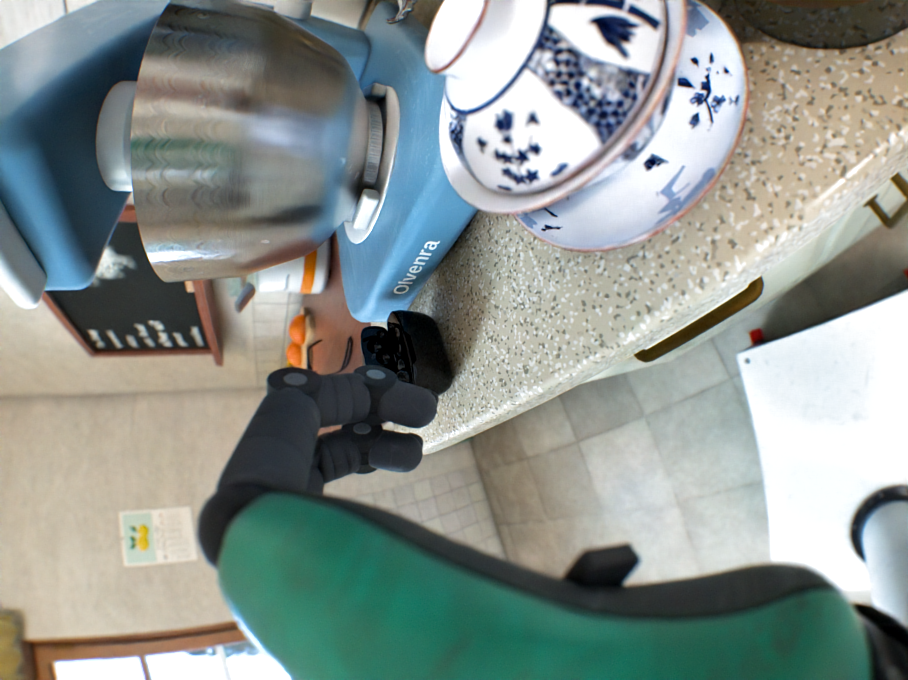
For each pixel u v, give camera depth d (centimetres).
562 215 12.7
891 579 12.6
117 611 56.9
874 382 26.6
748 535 58.8
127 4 11.8
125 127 11.5
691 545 72.2
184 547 83.0
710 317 16.9
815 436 34.3
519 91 6.7
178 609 69.9
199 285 56.0
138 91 8.1
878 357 26.2
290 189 15.1
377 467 13.5
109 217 14.3
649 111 5.2
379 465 13.3
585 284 12.9
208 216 13.0
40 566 47.3
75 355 66.0
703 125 7.5
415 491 141.1
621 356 13.5
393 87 19.6
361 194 20.2
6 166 5.6
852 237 29.5
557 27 5.4
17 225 7.6
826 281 47.6
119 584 62.5
